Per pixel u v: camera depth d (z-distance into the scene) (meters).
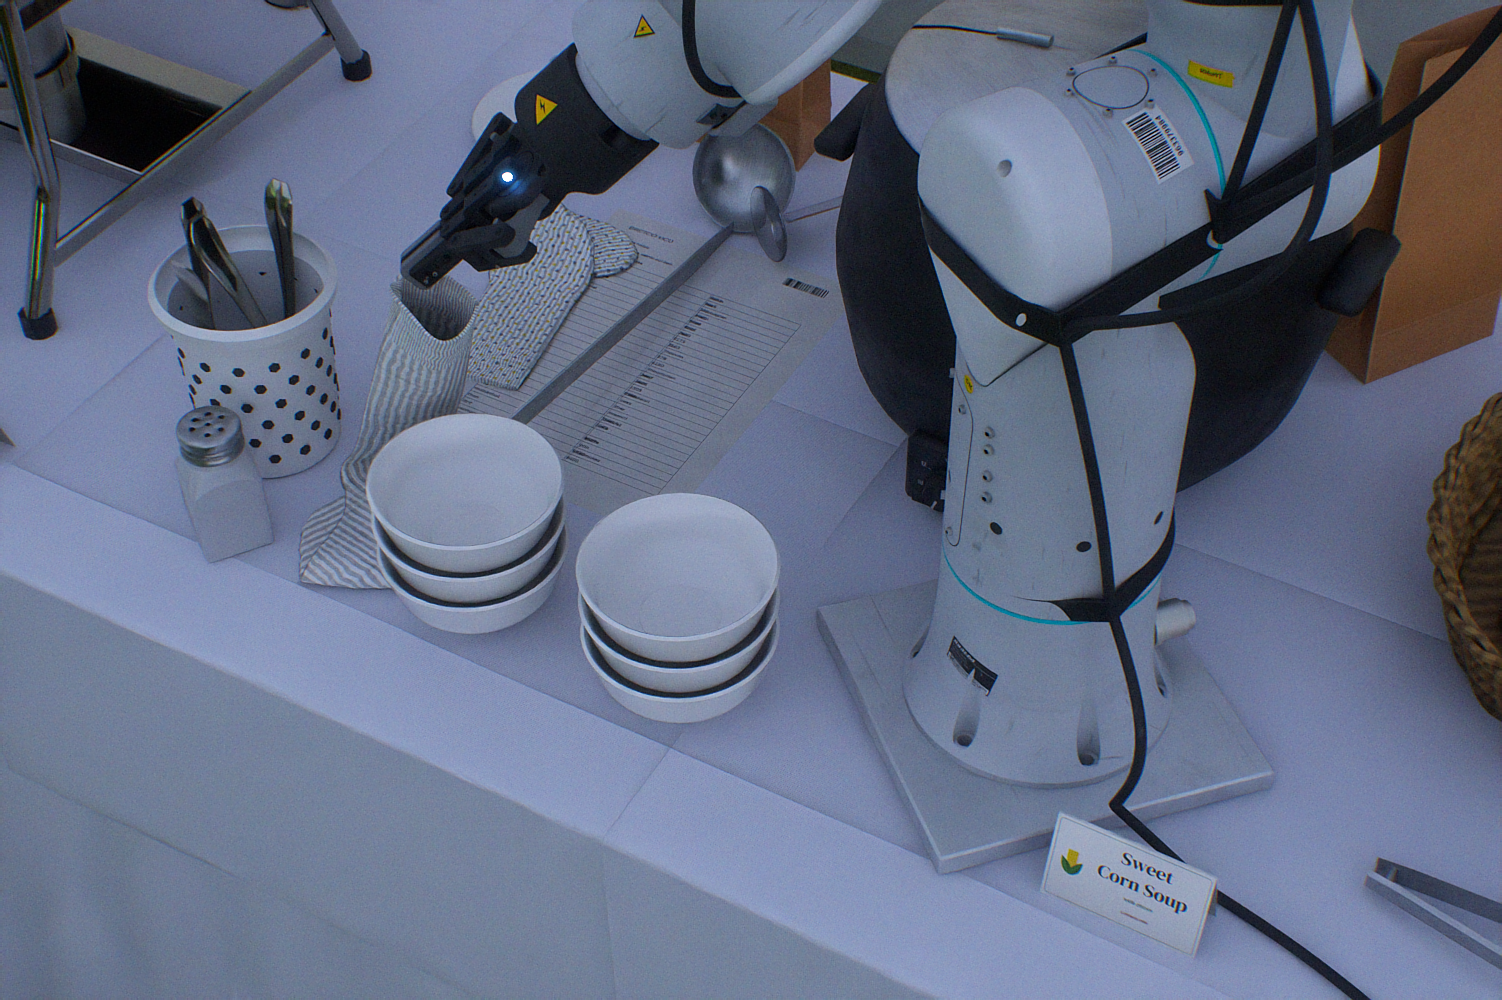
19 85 1.566
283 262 1.528
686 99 1.263
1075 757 1.327
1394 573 1.477
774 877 1.310
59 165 1.820
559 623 1.456
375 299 1.695
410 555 1.385
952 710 1.343
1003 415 1.179
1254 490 1.534
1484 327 1.633
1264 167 1.102
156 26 1.962
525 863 1.396
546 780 1.364
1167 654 1.407
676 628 1.369
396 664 1.433
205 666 1.446
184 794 1.571
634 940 1.386
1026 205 1.064
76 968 1.892
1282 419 1.493
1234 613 1.454
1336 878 1.306
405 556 1.437
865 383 1.619
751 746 1.380
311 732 1.430
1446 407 1.590
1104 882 1.278
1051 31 1.443
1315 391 1.604
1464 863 1.314
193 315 1.472
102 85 1.795
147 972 1.860
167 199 1.787
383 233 1.753
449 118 1.862
